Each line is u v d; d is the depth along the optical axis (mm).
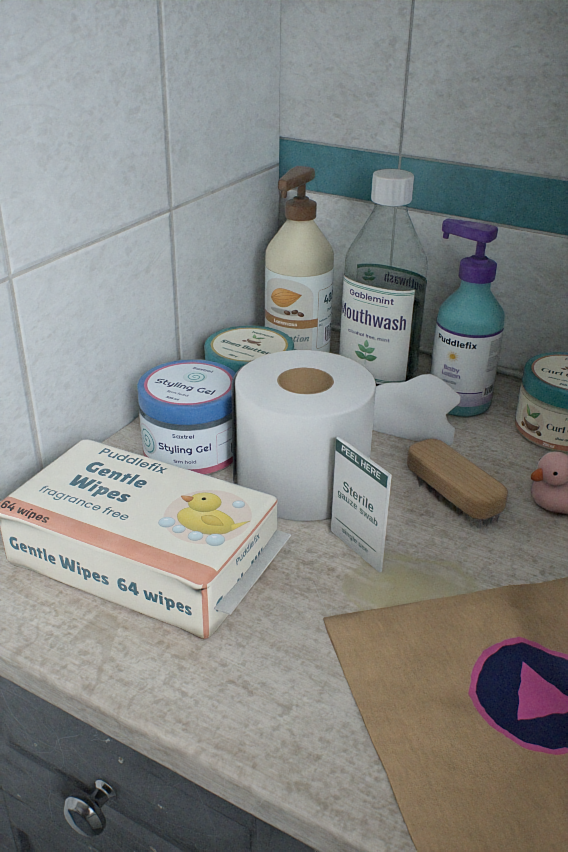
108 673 532
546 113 760
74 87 627
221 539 559
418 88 808
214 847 563
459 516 672
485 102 782
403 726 497
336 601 590
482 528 663
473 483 656
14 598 588
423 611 574
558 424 744
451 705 510
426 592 598
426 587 603
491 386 801
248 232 901
